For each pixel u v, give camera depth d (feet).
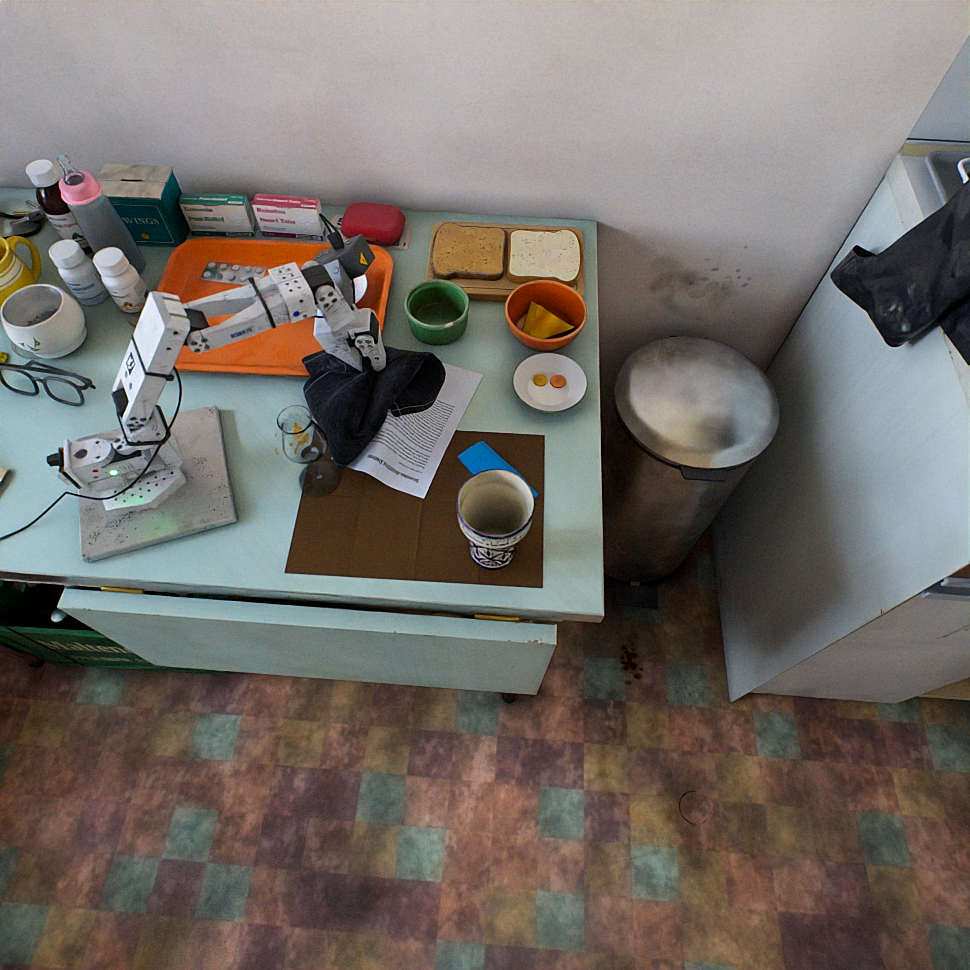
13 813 4.232
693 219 3.413
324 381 2.781
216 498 2.575
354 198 3.452
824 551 3.441
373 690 4.633
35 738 4.455
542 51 2.757
